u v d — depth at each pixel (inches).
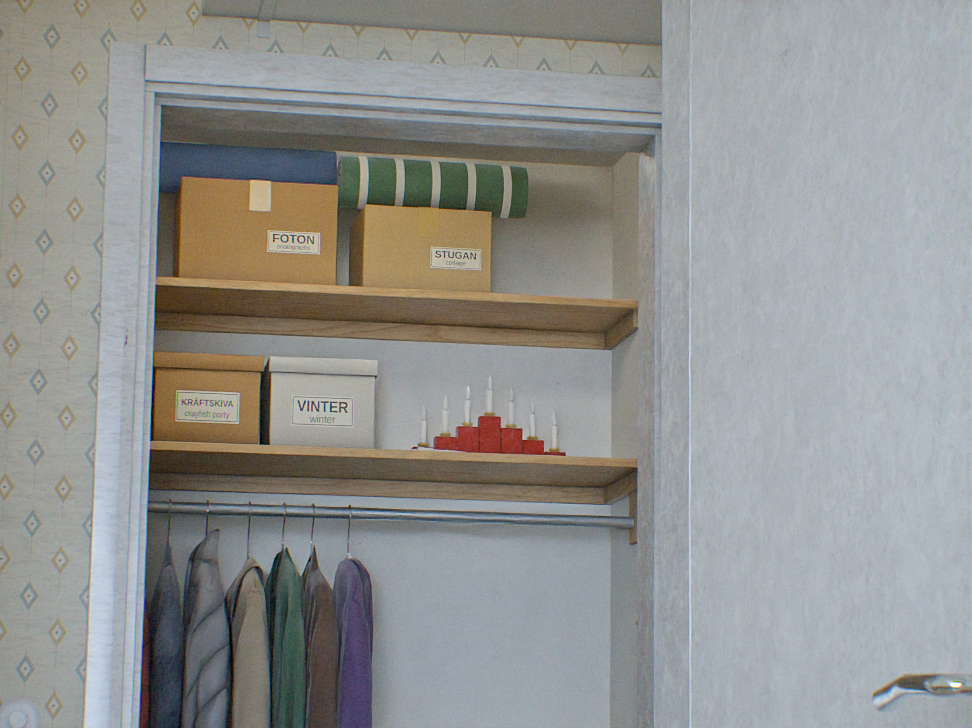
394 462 235.60
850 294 84.16
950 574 74.91
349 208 241.87
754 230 94.45
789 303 90.15
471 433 241.97
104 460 161.13
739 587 94.21
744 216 95.71
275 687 226.91
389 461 234.98
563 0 163.06
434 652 246.73
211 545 229.74
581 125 171.79
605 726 248.52
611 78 170.93
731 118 97.92
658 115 171.64
